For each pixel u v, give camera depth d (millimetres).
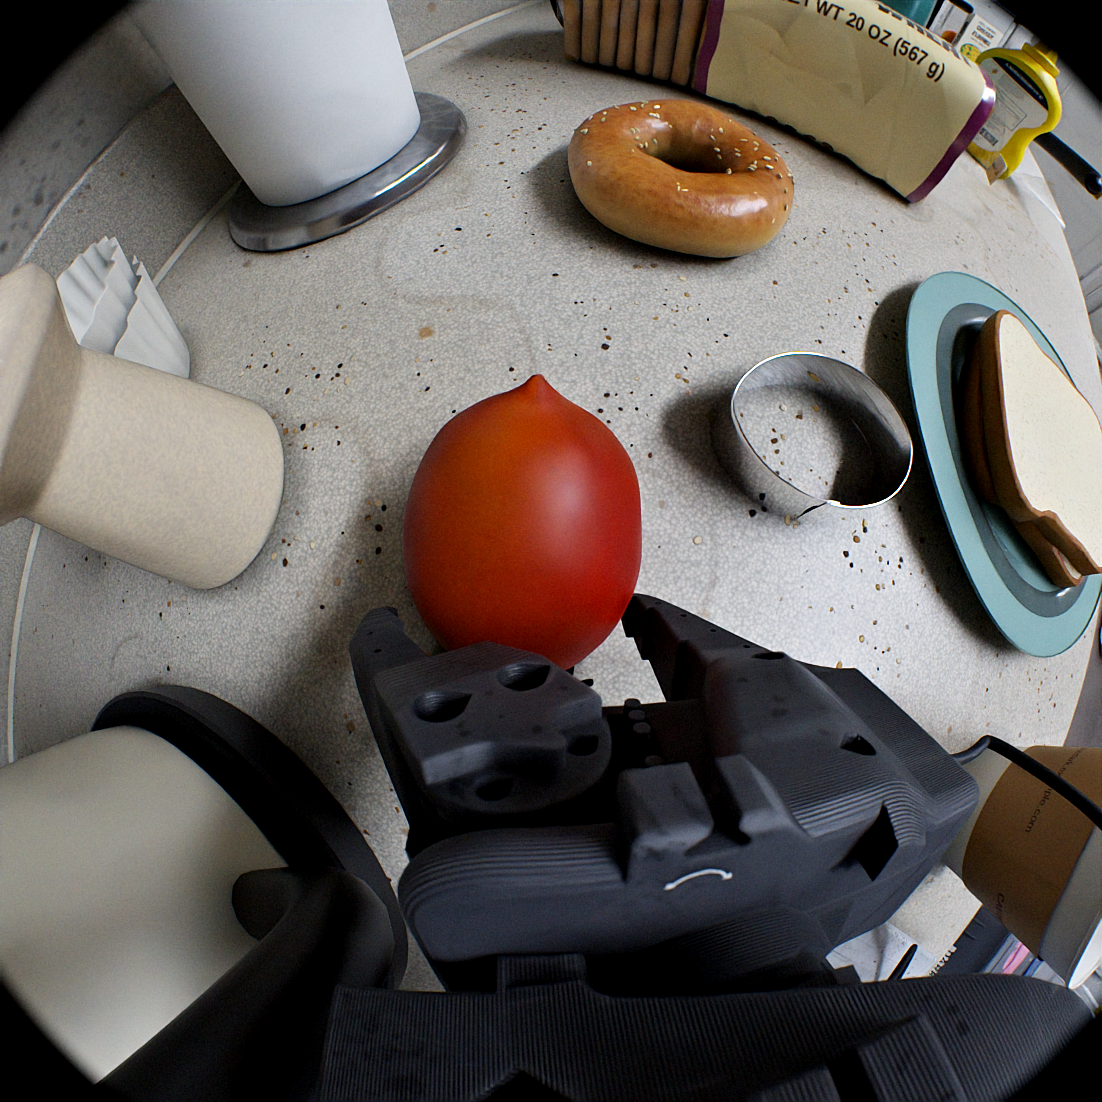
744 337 152
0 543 120
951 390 135
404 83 123
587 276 156
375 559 146
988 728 134
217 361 156
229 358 156
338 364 154
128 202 109
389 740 54
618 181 127
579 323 154
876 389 126
